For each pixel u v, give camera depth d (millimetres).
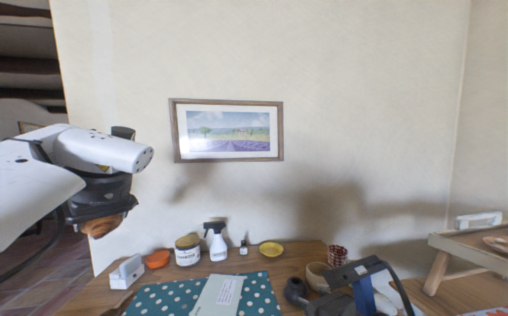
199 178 685
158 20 600
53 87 2309
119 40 589
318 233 797
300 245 726
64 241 1960
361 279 270
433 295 463
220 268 584
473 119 783
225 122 671
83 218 298
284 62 682
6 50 1532
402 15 734
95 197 266
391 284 510
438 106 815
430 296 460
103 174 252
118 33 586
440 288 487
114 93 606
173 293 477
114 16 579
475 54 766
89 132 231
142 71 611
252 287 493
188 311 419
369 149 786
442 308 423
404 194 845
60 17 557
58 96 2397
